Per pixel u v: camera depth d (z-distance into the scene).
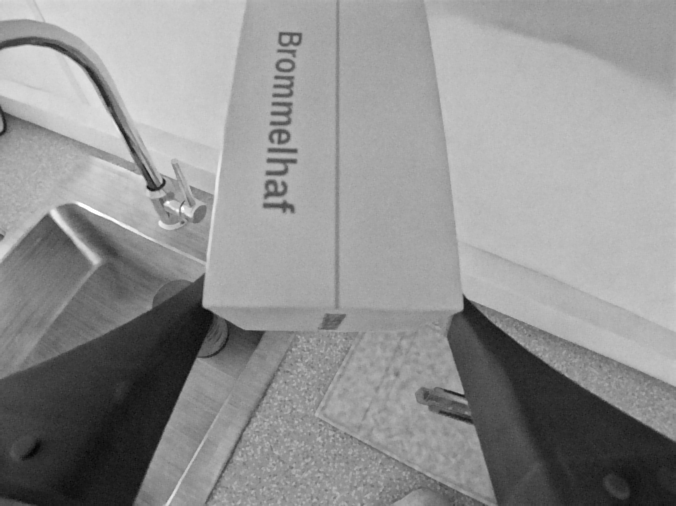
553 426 0.066
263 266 0.098
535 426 0.066
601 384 0.461
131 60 0.477
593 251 0.406
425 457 0.408
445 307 0.099
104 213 0.565
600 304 0.458
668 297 0.403
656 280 0.392
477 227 0.465
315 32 0.125
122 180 0.602
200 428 0.566
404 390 0.447
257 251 0.100
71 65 0.543
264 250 0.100
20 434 0.052
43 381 0.064
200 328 0.100
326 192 0.106
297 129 0.112
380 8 0.132
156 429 0.074
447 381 0.455
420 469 0.401
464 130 0.359
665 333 0.439
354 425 0.424
